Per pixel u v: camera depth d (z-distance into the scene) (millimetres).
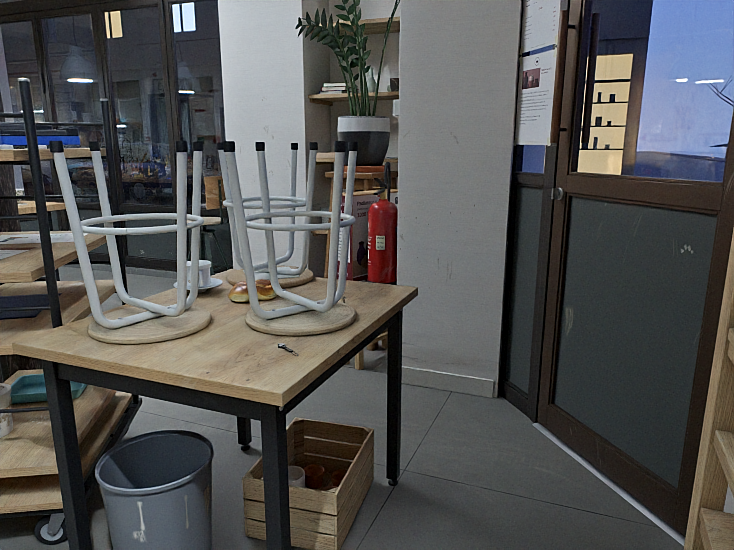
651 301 1787
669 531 1743
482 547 1678
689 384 1671
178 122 4707
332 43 2945
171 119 4720
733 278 1021
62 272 5302
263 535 1695
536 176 2294
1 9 5154
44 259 1491
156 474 1653
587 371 2107
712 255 1550
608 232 1949
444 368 2743
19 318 1715
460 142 2475
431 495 1927
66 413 1403
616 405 1973
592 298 2052
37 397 1948
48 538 1675
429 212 2599
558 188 2143
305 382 1150
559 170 2148
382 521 1793
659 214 1732
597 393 2063
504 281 2547
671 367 1730
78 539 1473
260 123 3706
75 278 5064
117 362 1213
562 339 2238
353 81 3251
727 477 966
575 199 2102
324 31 2861
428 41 2433
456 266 2606
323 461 2042
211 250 4886
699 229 1600
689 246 1636
